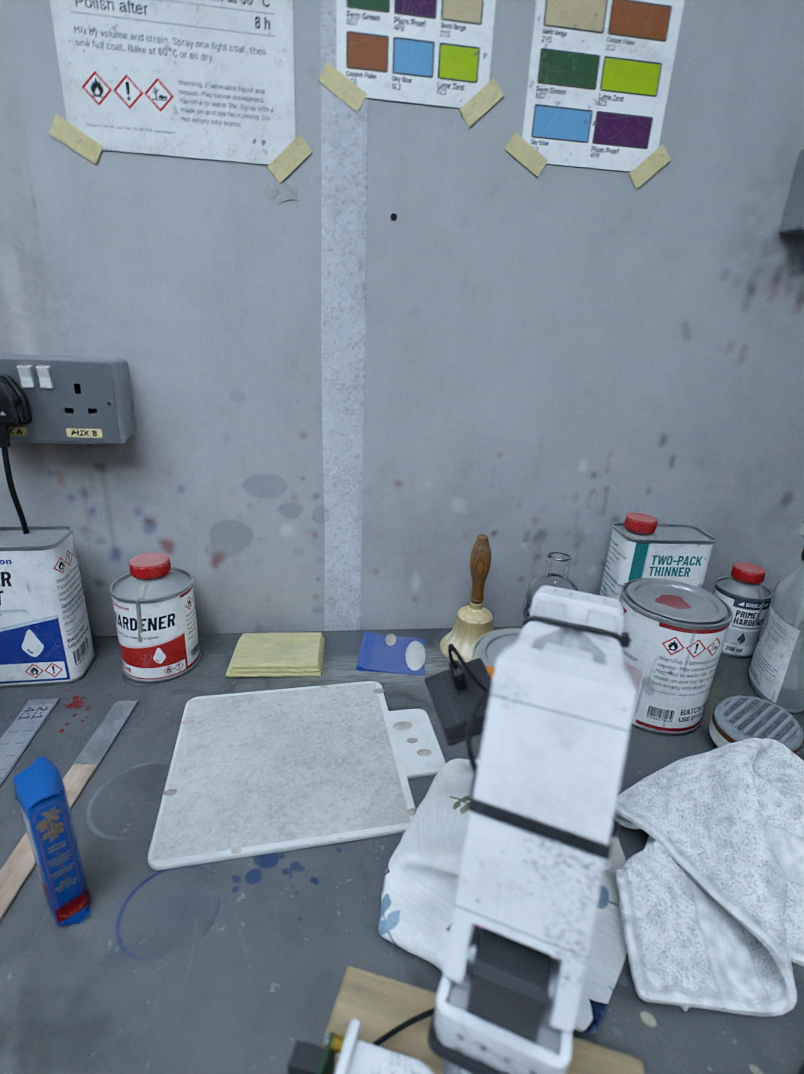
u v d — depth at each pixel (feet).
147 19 1.606
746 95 1.878
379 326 1.992
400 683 2.071
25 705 1.846
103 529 2.128
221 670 2.093
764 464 2.396
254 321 1.934
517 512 2.327
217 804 1.495
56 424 1.828
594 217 1.954
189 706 1.865
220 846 1.376
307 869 1.348
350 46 1.689
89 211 1.758
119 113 1.675
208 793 1.528
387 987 1.067
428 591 2.408
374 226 1.876
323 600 2.358
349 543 2.277
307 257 1.883
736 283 2.101
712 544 2.156
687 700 1.821
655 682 1.820
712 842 1.293
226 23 1.632
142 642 1.938
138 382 1.956
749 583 2.300
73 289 1.829
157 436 2.030
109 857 1.352
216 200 1.791
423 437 2.160
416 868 1.282
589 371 2.150
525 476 2.273
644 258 2.026
